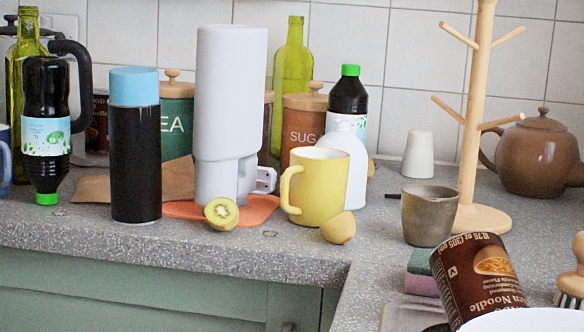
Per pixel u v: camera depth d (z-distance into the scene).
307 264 0.918
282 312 0.976
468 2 1.402
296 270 0.923
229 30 0.960
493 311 0.670
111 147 0.967
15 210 1.013
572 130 1.418
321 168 0.999
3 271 1.036
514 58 1.409
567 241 1.035
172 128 1.294
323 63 1.473
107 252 0.962
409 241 0.978
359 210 1.123
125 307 1.023
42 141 1.005
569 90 1.404
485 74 1.036
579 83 1.398
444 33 1.421
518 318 0.630
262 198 1.140
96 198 1.073
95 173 1.235
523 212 1.168
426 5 1.416
